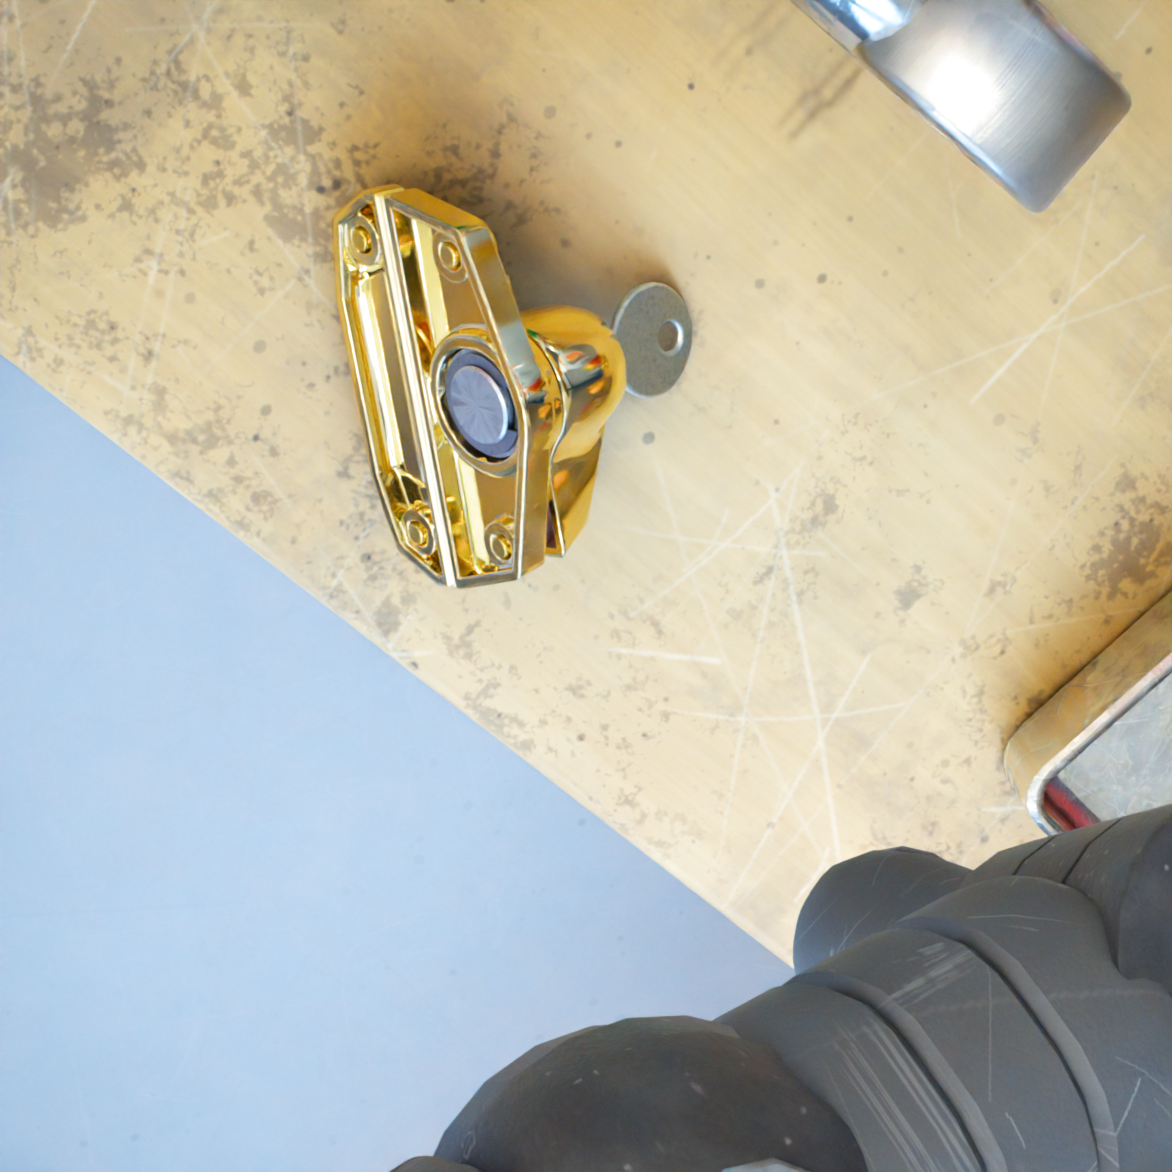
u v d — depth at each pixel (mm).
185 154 409
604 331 409
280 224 416
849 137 424
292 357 426
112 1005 1448
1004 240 436
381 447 426
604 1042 154
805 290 435
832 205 429
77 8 397
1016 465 454
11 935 1420
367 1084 1496
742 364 438
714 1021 163
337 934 1451
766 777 473
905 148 427
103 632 1353
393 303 405
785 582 457
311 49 405
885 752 475
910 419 447
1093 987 163
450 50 408
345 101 409
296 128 410
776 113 421
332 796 1414
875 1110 154
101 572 1339
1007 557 462
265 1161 1508
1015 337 444
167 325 420
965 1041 158
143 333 420
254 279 419
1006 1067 158
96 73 401
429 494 420
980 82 368
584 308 430
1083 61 369
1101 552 464
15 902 1411
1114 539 463
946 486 454
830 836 480
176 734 1384
